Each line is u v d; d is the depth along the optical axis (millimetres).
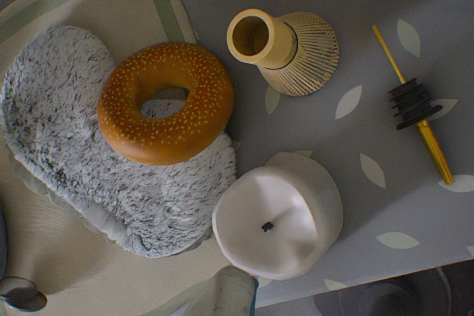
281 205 319
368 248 365
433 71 336
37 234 501
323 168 368
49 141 442
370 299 1076
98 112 376
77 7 455
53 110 433
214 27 400
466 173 333
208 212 390
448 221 340
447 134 336
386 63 348
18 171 484
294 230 318
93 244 472
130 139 351
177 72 382
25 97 448
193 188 383
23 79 444
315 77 342
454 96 332
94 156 420
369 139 357
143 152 351
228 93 362
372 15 349
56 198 468
